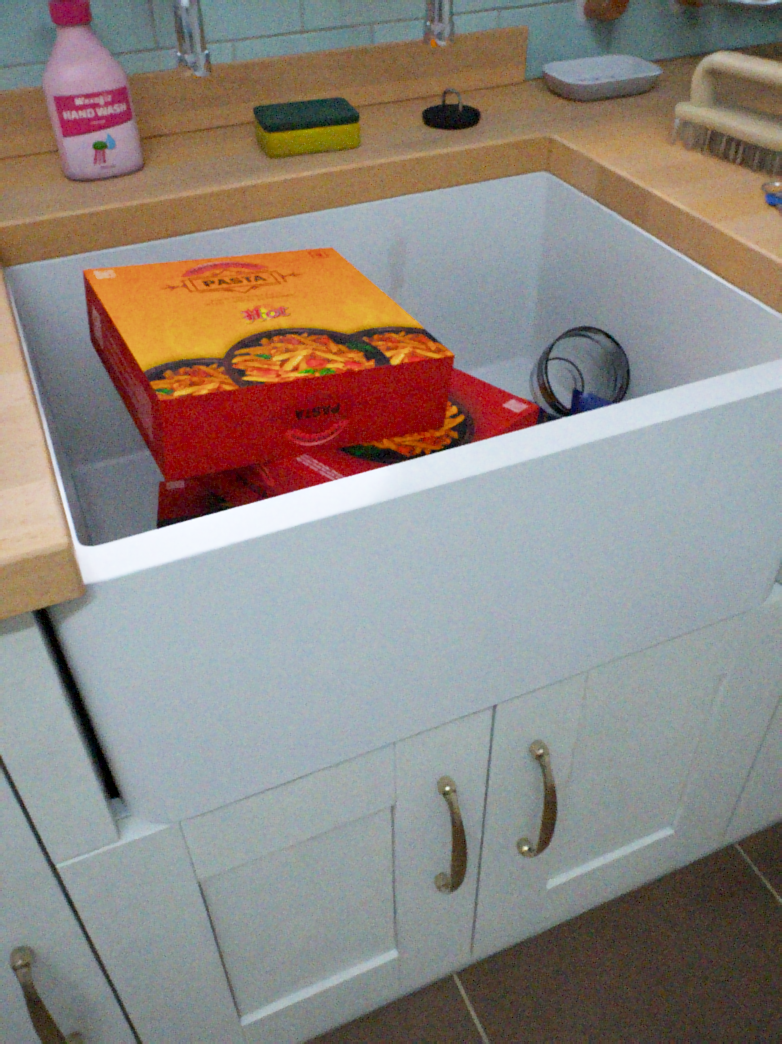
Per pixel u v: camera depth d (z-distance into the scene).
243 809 0.687
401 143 0.910
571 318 0.976
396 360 0.637
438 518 0.569
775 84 0.798
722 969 1.172
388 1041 1.113
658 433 0.606
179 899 0.724
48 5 0.763
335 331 0.664
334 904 0.847
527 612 0.670
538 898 1.012
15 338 0.619
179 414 0.575
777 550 0.761
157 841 0.667
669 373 0.847
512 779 0.827
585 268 0.928
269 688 0.604
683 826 1.058
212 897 0.756
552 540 0.630
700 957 1.184
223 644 0.560
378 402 0.645
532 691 0.752
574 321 0.972
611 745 0.881
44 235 0.789
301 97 0.971
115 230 0.811
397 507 0.549
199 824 0.676
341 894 0.841
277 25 0.926
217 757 0.626
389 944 0.946
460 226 0.948
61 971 0.718
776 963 1.176
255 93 0.949
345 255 0.914
